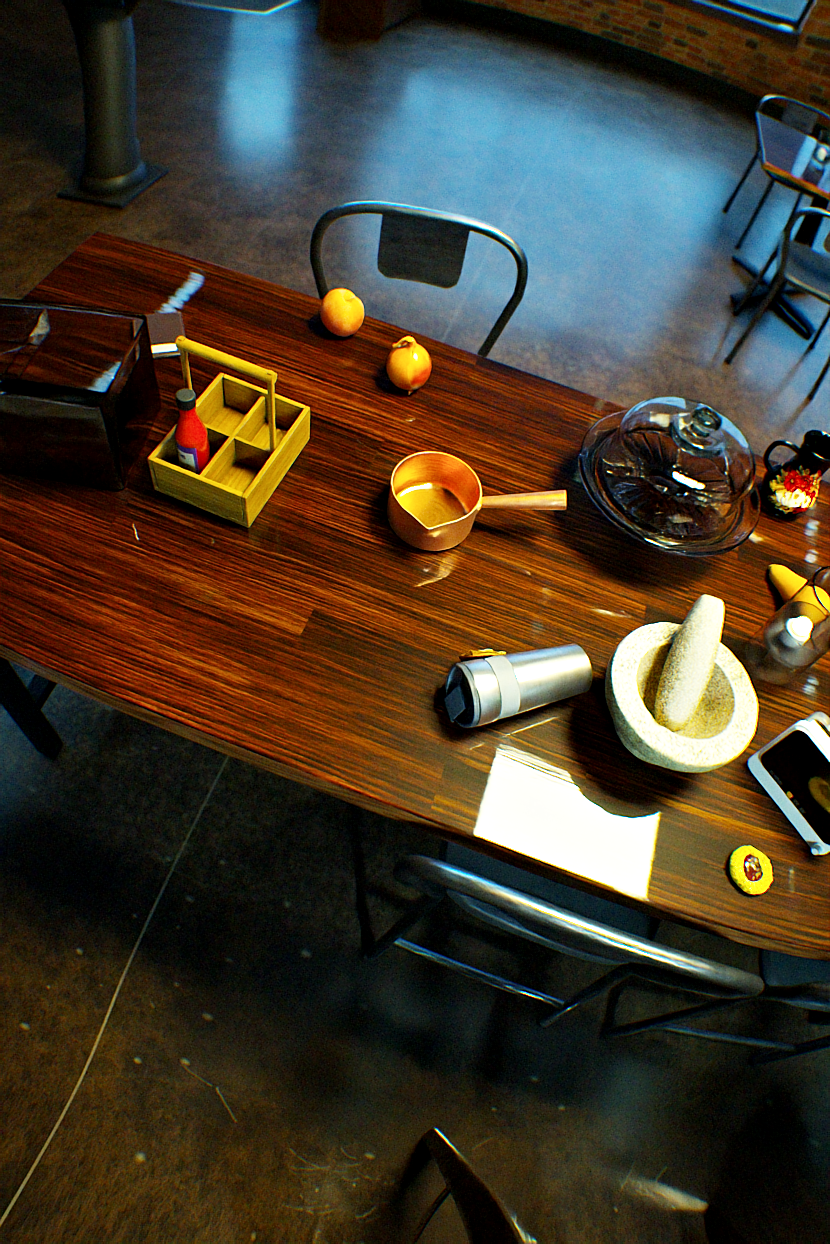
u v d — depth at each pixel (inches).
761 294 132.51
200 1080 53.87
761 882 34.96
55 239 112.06
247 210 123.29
